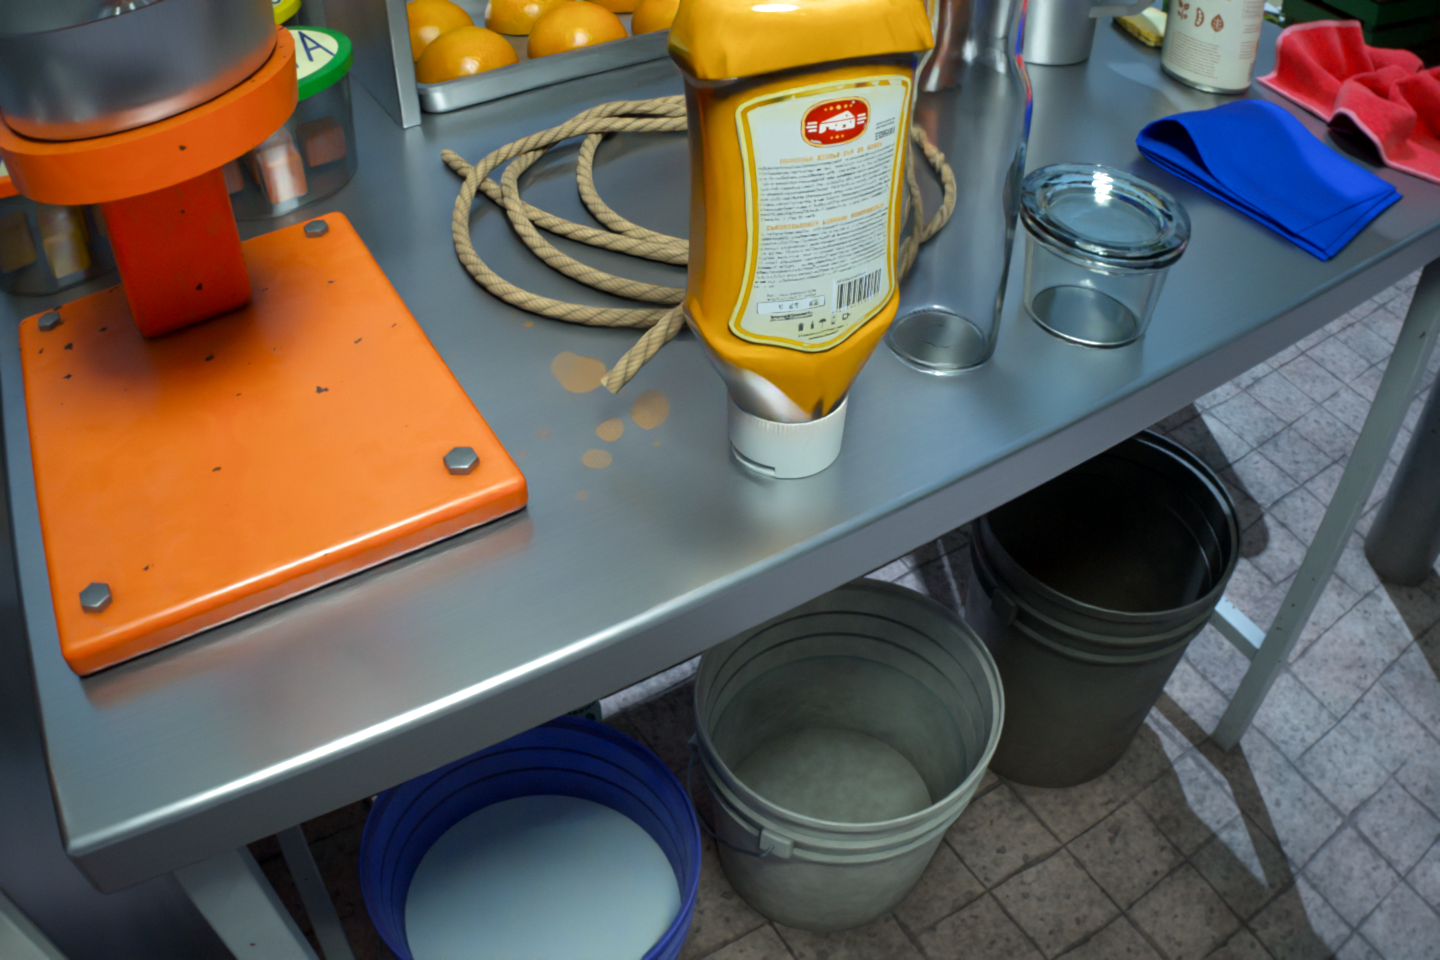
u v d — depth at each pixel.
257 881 0.432
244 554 0.404
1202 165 0.642
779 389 0.418
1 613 0.510
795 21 0.326
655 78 0.760
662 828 0.971
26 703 0.491
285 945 0.463
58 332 0.524
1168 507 1.155
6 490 0.463
